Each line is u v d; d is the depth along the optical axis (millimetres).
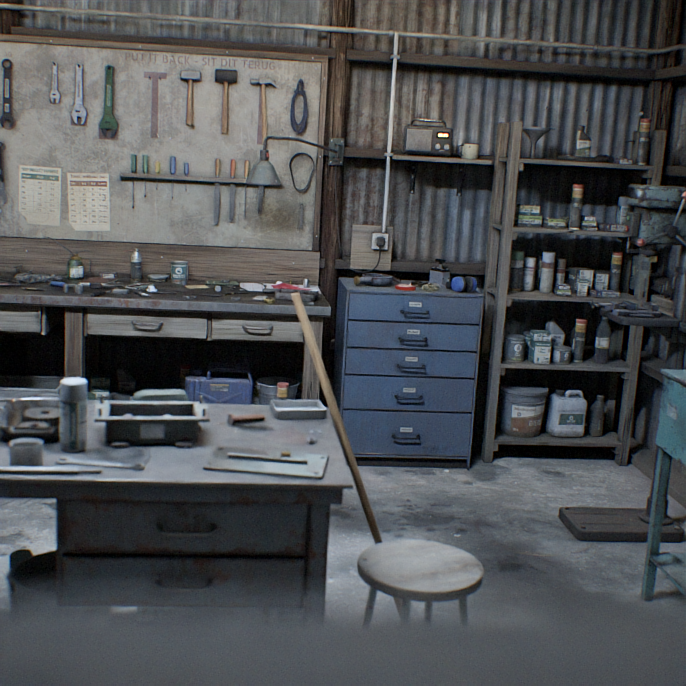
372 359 5014
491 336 5707
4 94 4980
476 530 4366
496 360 5214
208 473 2350
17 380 5107
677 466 5224
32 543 3963
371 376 5032
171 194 5185
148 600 2387
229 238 5261
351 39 5197
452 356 5051
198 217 5223
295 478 2350
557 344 5418
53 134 5067
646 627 232
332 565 3917
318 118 5178
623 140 5527
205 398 4994
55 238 5174
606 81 5460
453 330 5023
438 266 5422
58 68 5005
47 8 4953
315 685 199
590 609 240
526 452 5554
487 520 4493
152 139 5119
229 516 2364
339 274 5548
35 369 5486
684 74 4964
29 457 2300
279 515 2375
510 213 5060
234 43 5082
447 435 5135
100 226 5182
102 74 5031
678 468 5220
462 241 5577
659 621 235
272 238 5283
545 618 234
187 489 2326
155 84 5065
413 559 2540
